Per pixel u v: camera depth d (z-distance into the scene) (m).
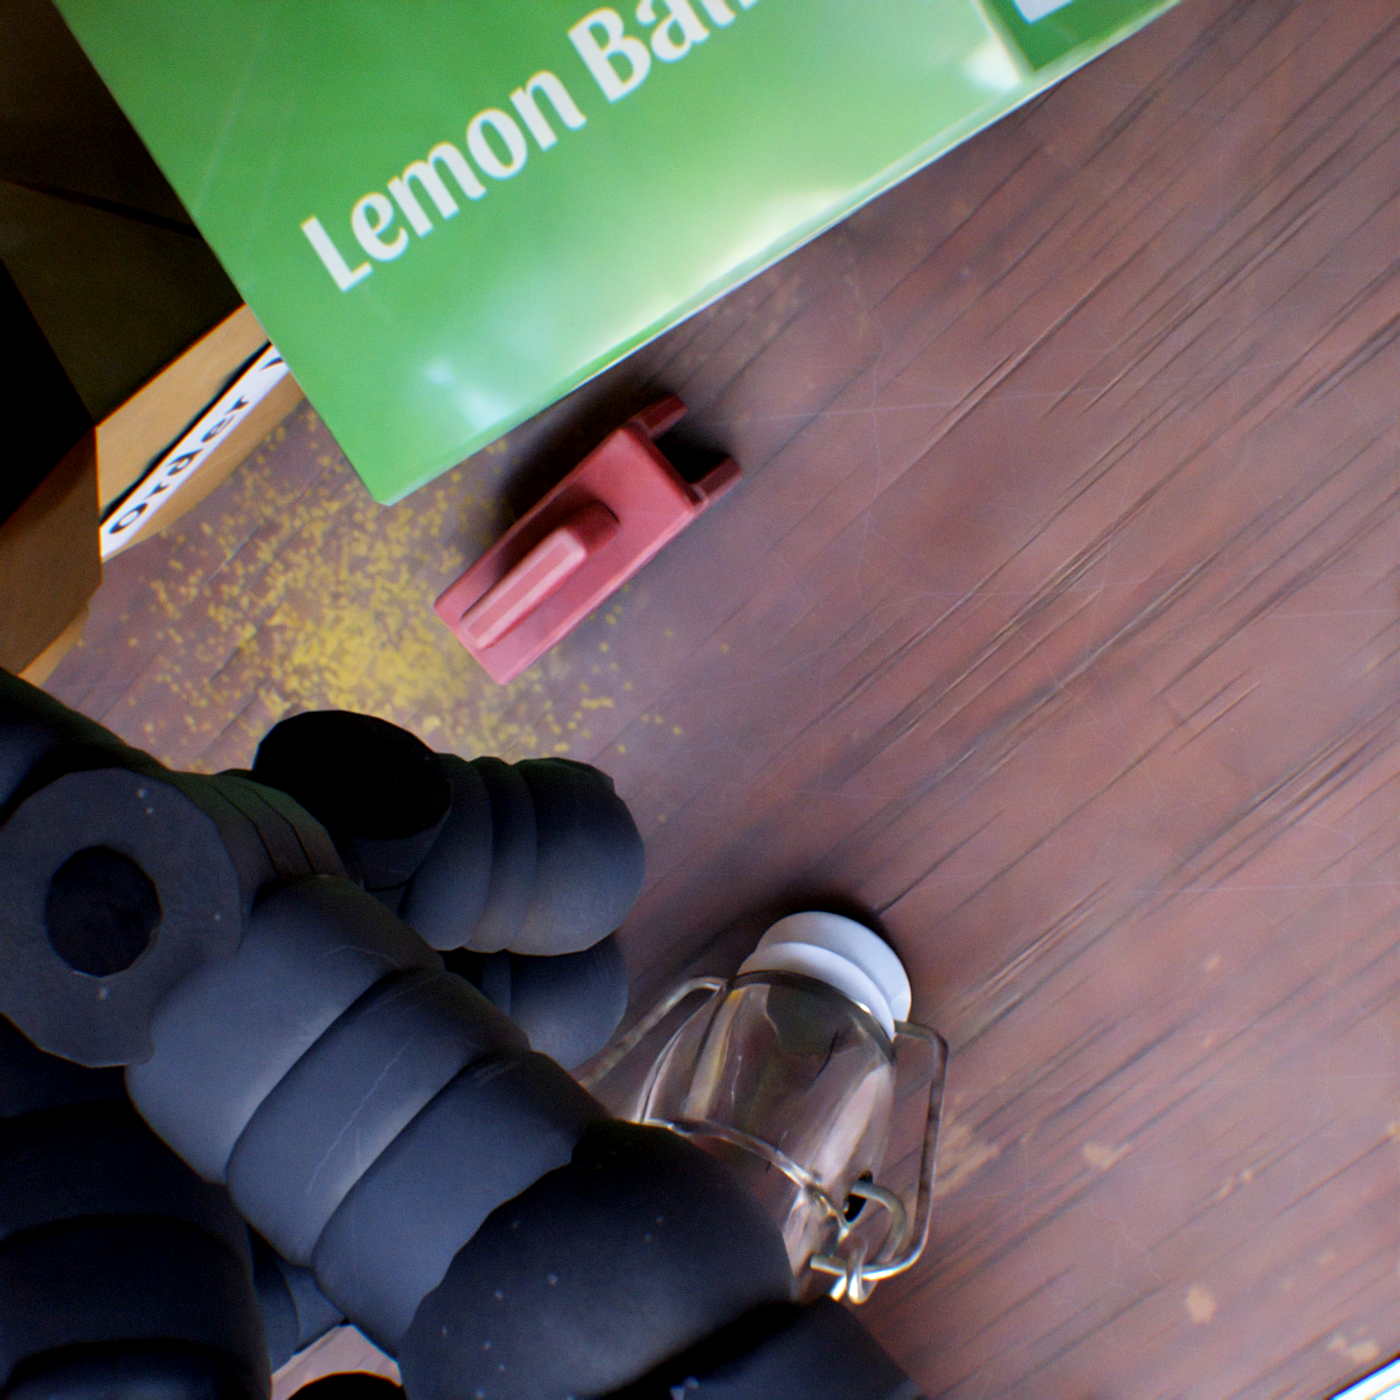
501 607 0.398
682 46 0.257
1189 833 0.409
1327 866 0.403
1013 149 0.385
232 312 0.327
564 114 0.264
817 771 0.427
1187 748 0.405
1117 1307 0.439
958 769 0.418
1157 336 0.386
